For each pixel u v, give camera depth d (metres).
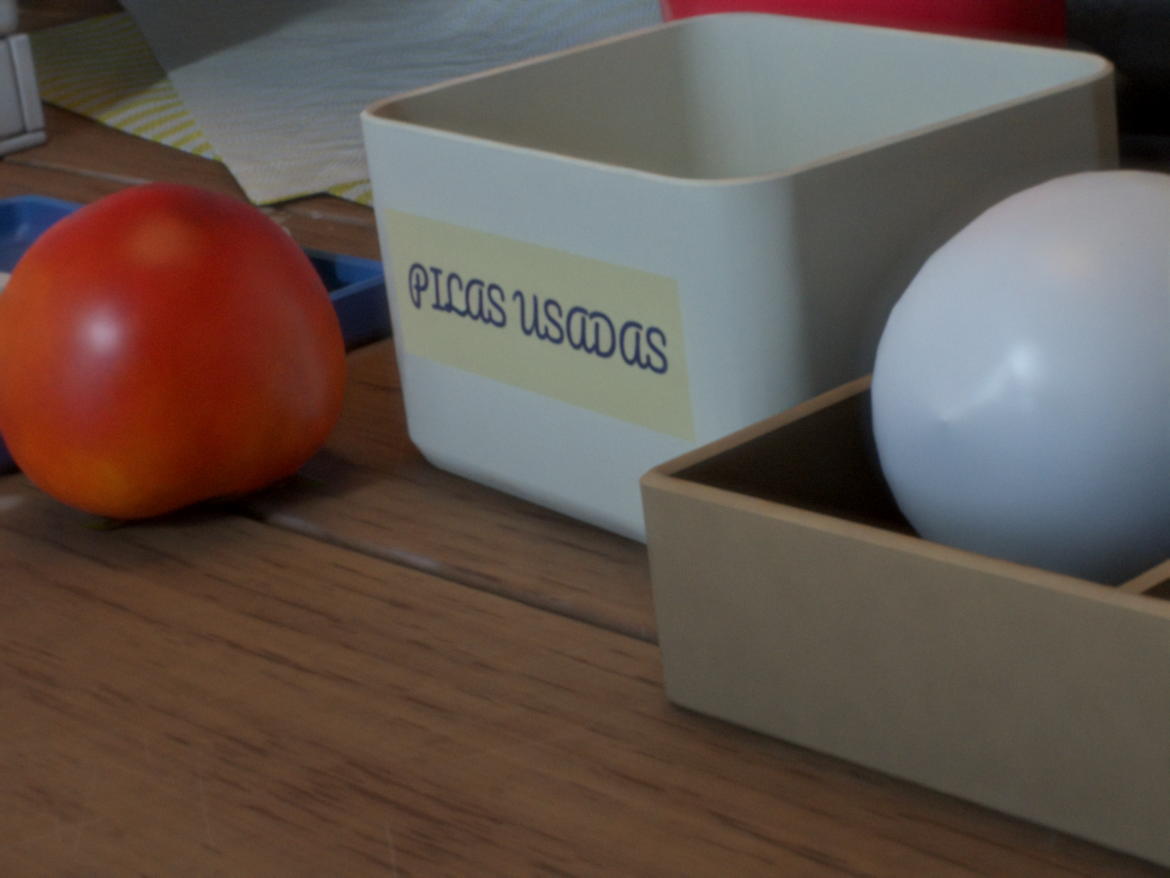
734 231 0.393
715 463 0.375
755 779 0.355
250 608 0.430
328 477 0.481
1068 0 0.616
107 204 0.461
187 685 0.405
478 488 0.467
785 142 0.500
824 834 0.340
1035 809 0.333
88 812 0.370
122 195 0.463
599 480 0.432
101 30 0.900
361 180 0.665
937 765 0.343
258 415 0.453
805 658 0.355
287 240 0.468
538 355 0.434
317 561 0.445
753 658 0.362
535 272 0.428
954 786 0.342
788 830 0.342
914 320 0.357
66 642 0.426
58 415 0.450
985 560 0.328
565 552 0.435
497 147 0.428
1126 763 0.320
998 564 0.326
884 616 0.342
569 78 0.487
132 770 0.380
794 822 0.343
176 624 0.427
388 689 0.395
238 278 0.452
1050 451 0.343
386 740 0.379
